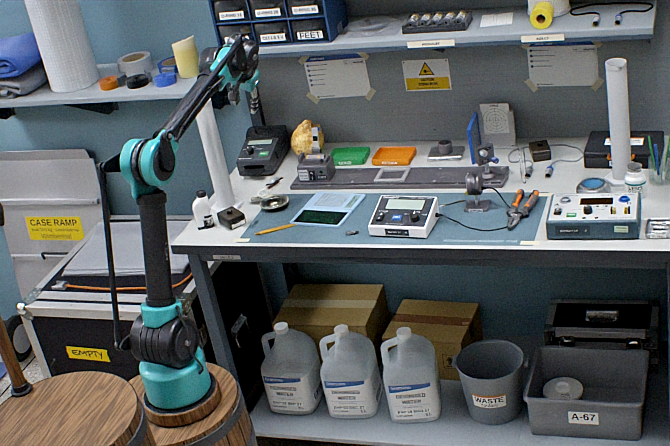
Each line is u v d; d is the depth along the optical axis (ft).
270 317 13.104
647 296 11.785
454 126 11.353
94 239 12.597
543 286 12.153
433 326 11.969
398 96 11.383
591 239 9.181
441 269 12.479
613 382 11.239
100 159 13.259
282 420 11.831
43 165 13.463
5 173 13.724
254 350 12.691
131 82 11.481
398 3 10.844
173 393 8.672
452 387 11.805
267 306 13.020
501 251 9.329
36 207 13.768
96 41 12.387
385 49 10.251
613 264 9.212
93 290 11.622
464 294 12.555
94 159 13.289
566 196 9.525
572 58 10.548
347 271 12.925
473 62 10.913
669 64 10.260
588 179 9.946
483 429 11.094
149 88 11.440
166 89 11.310
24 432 7.487
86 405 7.648
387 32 10.411
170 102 12.494
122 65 11.865
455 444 10.969
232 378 9.237
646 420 10.740
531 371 10.995
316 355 11.856
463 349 11.273
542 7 9.680
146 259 8.494
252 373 12.643
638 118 10.645
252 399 13.045
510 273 12.206
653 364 11.254
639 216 9.088
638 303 11.578
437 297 12.699
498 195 10.174
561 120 10.926
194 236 10.555
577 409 10.520
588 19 9.767
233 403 8.925
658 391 11.096
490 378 11.513
